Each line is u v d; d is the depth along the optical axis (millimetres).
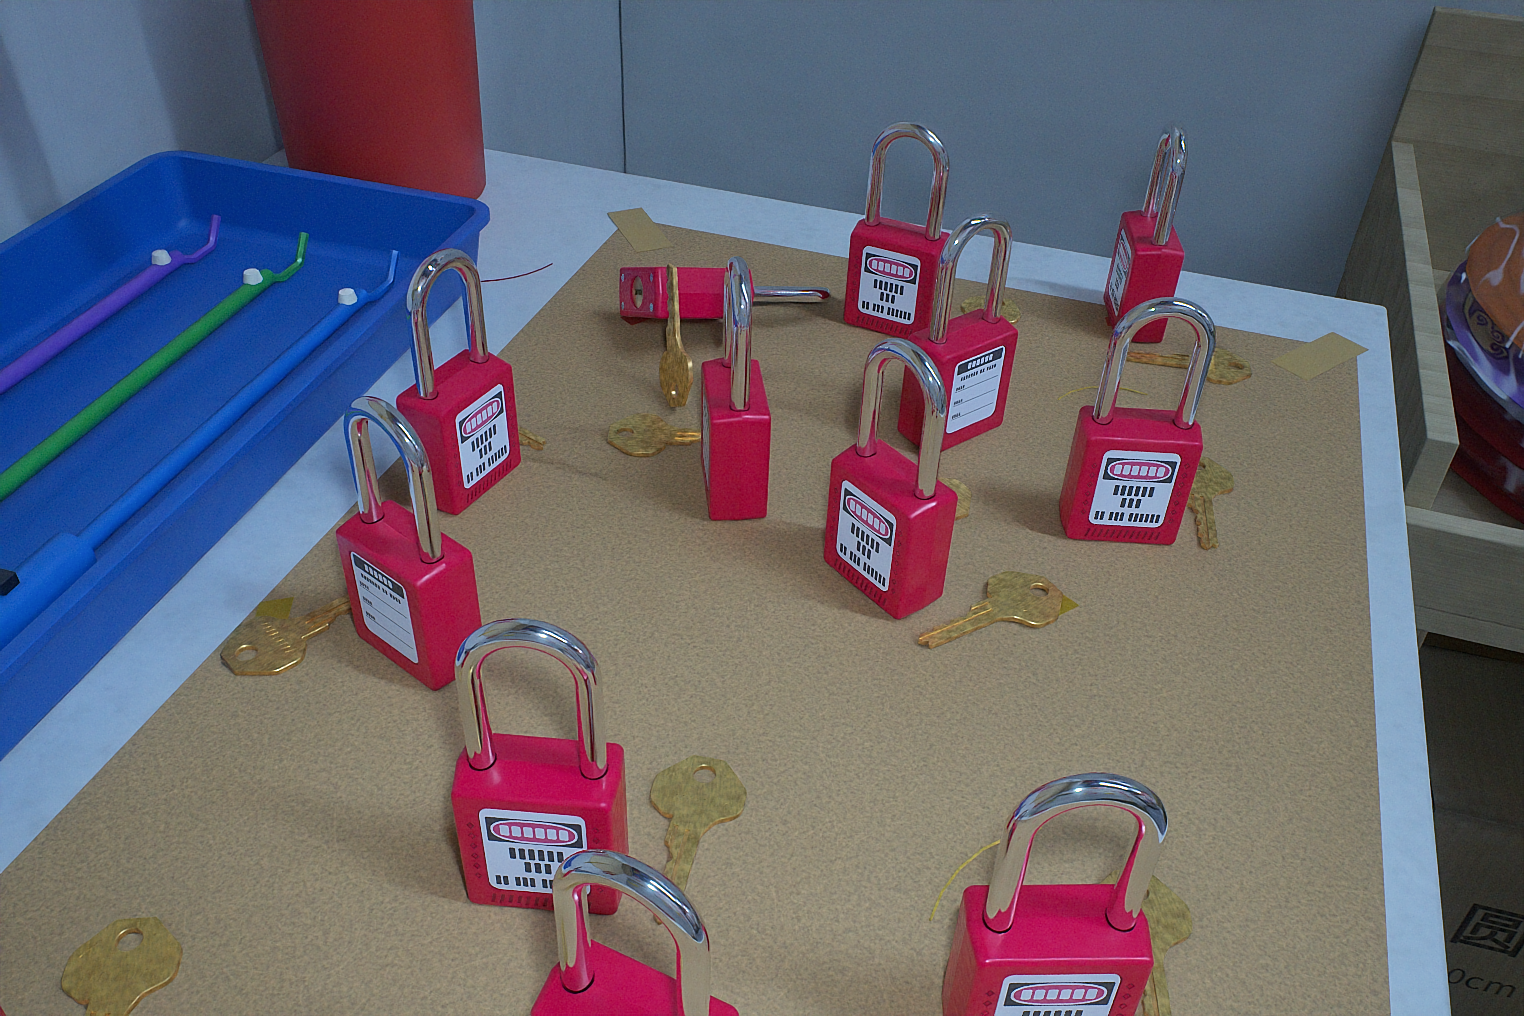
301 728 371
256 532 439
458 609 373
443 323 550
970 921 278
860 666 398
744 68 1067
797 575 430
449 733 372
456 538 439
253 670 385
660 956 318
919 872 340
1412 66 910
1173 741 378
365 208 576
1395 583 438
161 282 565
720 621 412
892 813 355
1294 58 931
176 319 541
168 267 554
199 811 347
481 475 452
